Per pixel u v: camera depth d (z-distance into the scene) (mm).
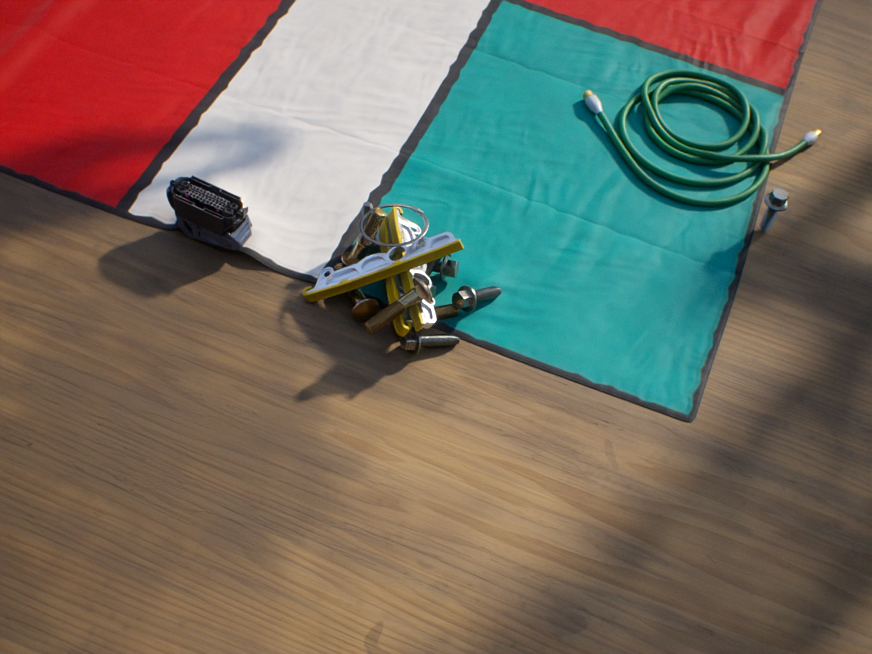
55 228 1018
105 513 867
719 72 1222
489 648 835
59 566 839
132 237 1020
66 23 1169
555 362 985
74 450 894
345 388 951
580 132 1148
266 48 1176
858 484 944
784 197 1059
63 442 897
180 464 897
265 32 1189
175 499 879
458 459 923
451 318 1001
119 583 836
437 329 994
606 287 1037
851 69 1250
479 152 1118
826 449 961
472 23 1228
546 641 842
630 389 976
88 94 1115
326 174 1083
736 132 1160
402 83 1164
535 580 869
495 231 1062
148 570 844
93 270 995
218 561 854
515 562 876
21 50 1134
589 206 1092
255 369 953
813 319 1040
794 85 1224
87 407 917
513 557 878
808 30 1280
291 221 1046
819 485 940
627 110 1164
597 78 1197
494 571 870
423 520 889
